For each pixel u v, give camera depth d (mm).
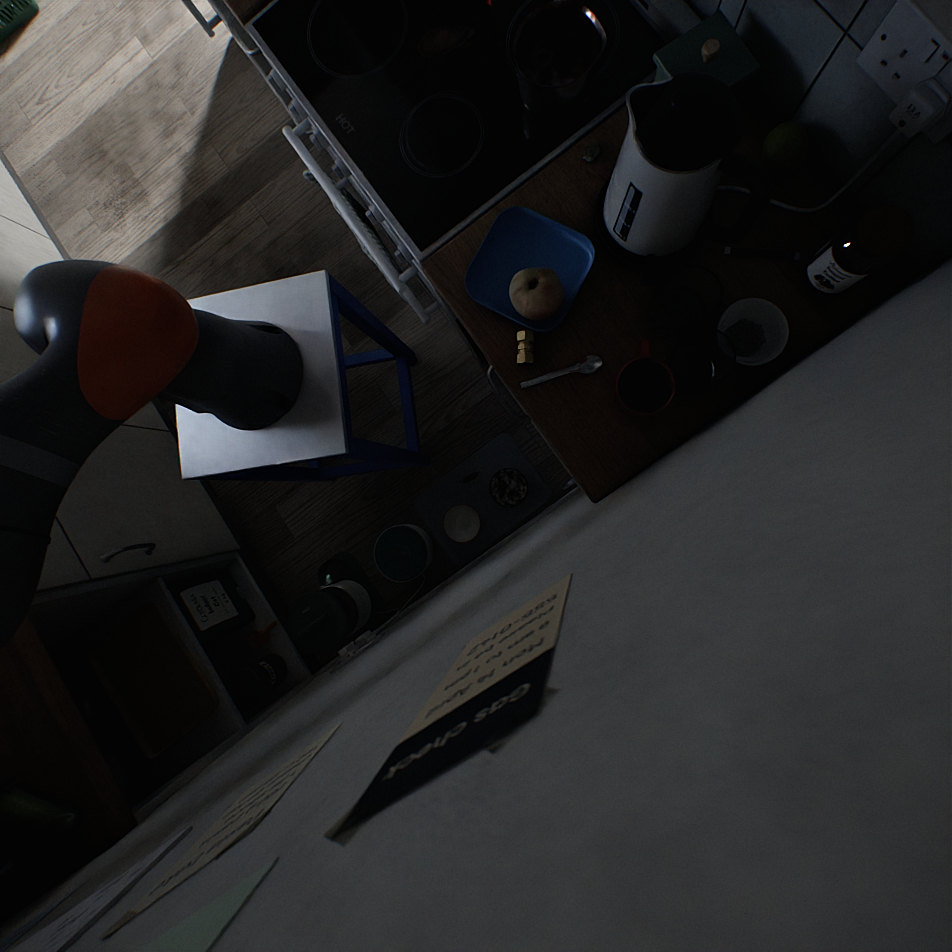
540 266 806
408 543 1666
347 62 886
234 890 211
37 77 2095
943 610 93
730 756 94
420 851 139
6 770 903
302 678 1604
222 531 1649
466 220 839
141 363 669
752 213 617
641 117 634
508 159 832
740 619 140
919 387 228
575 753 133
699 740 104
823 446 242
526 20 769
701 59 698
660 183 601
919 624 94
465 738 195
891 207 609
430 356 1774
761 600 142
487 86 844
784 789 80
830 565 135
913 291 589
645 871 83
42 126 2078
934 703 77
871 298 731
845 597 117
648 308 779
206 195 1947
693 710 115
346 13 892
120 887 387
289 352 1038
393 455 1351
